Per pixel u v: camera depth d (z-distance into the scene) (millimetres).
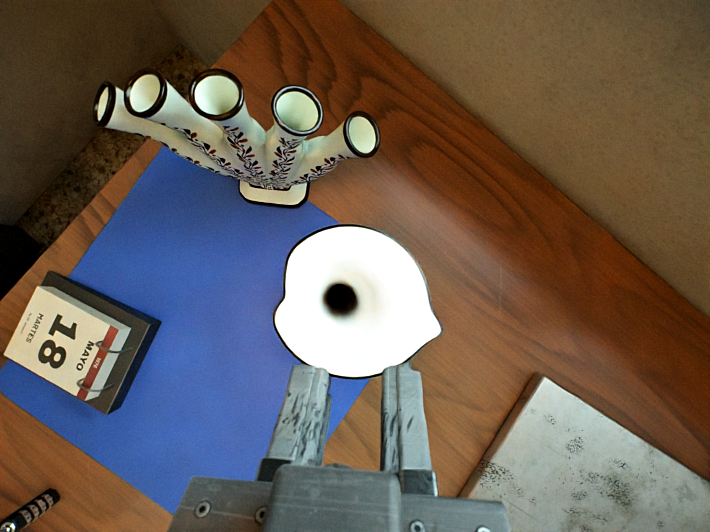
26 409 359
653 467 348
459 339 367
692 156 255
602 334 369
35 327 335
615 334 369
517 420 348
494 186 371
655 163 281
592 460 347
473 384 366
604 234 371
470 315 368
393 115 372
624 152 293
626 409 367
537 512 346
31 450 359
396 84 373
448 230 370
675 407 368
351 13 374
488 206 371
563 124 314
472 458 364
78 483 359
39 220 1110
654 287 371
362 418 364
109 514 359
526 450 347
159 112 207
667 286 371
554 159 358
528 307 369
